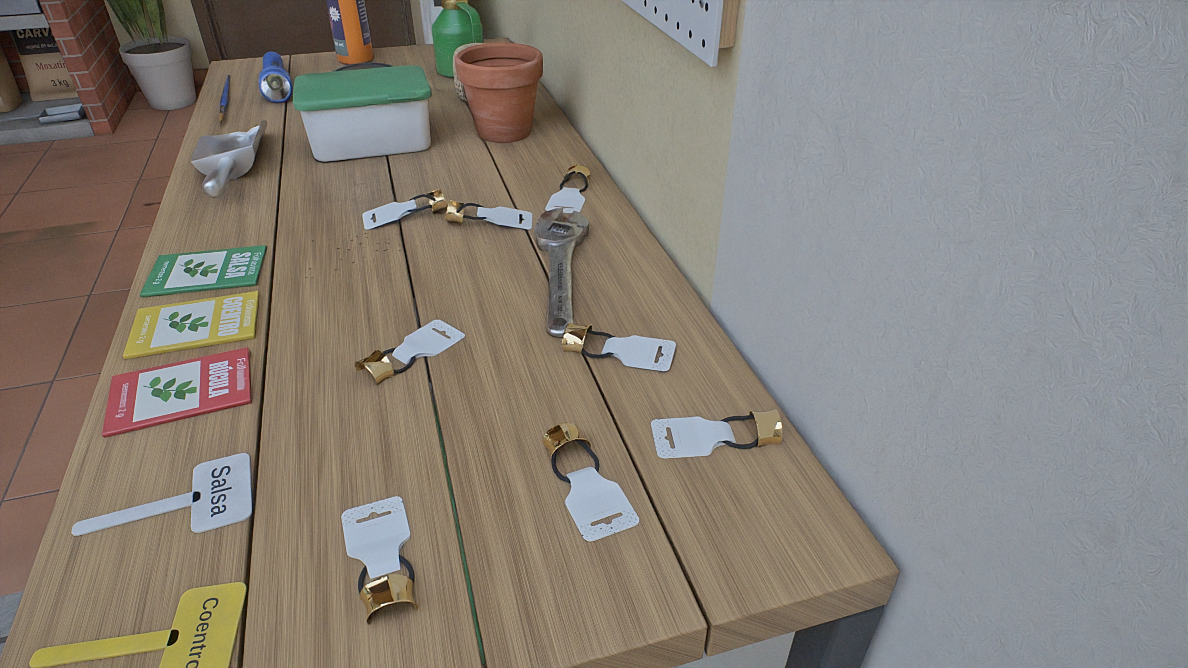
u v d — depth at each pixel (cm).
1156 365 28.1
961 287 37.2
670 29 61.0
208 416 55.3
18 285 223.5
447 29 112.8
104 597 43.2
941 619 43.4
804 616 44.5
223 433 53.9
